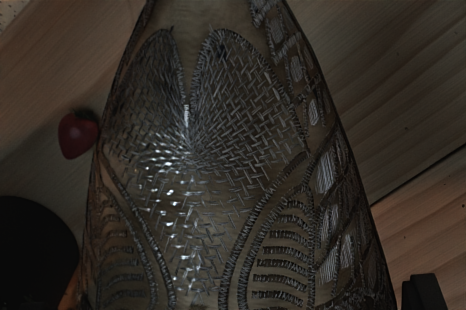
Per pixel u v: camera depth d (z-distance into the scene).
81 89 0.540
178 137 0.169
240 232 0.171
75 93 0.543
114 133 0.178
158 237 0.172
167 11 0.172
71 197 0.594
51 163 0.580
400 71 0.492
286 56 0.181
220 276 0.171
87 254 0.188
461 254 0.559
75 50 0.524
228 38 0.171
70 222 0.608
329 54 0.494
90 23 0.511
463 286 0.575
